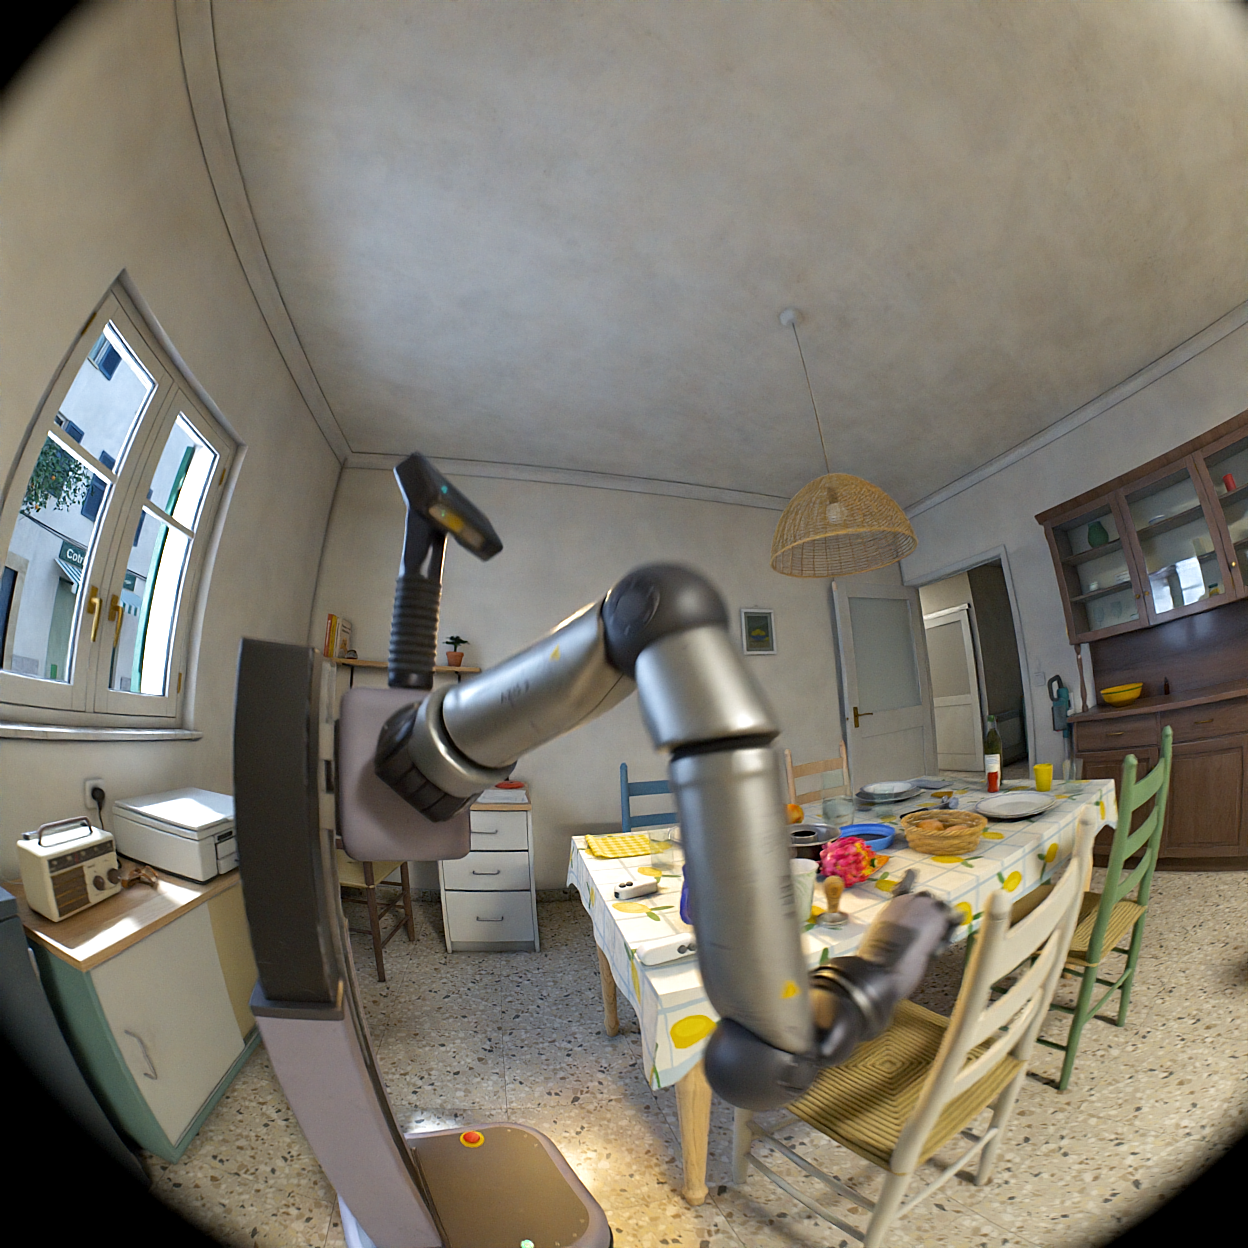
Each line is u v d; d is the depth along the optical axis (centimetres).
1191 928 58.3
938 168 95.5
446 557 255.5
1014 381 193.4
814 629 322.2
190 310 82.9
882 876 79.3
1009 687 467.2
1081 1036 47.4
